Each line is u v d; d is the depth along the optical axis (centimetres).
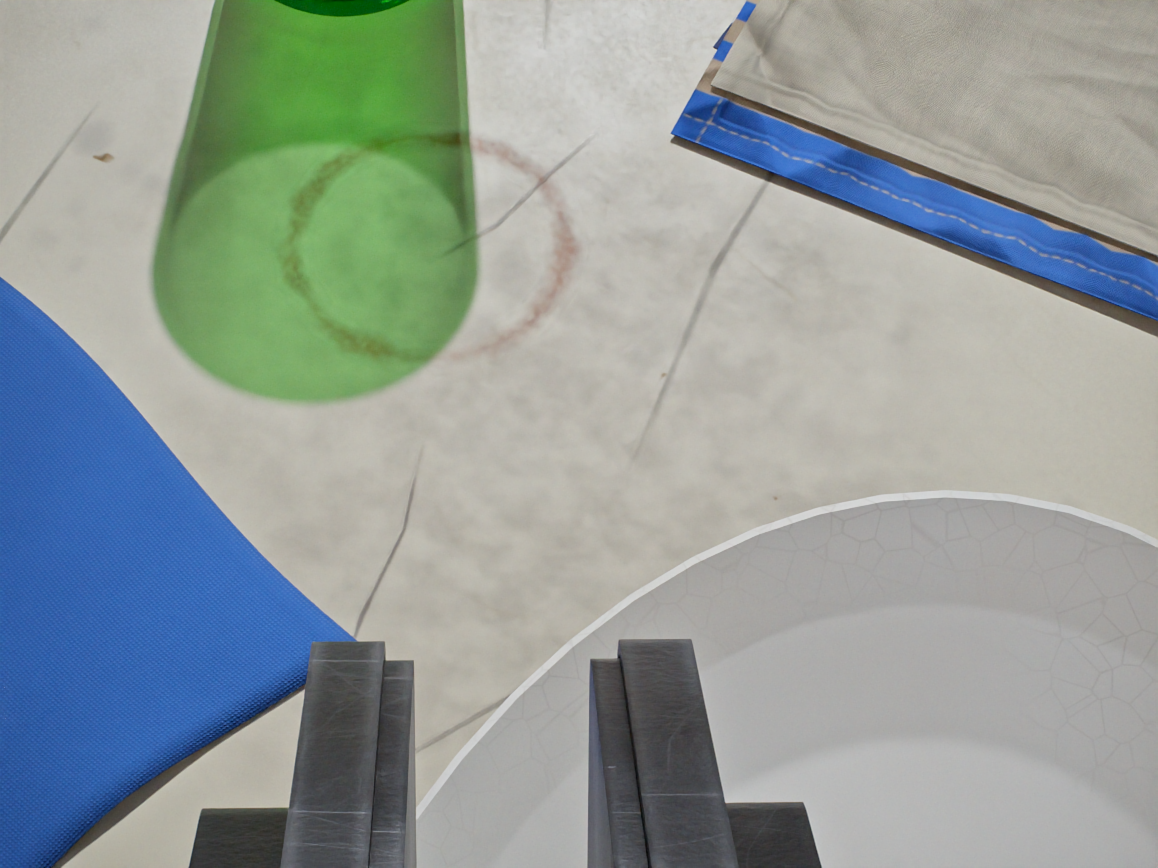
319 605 58.2
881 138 64.7
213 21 66.7
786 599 56.4
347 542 59.1
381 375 61.4
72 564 58.5
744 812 18.1
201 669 57.2
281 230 63.4
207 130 64.9
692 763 17.0
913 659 56.5
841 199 64.1
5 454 59.9
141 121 65.0
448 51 66.4
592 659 18.9
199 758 56.3
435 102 65.5
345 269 62.9
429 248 63.2
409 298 62.5
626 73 66.1
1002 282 63.1
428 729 56.7
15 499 59.3
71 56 66.0
